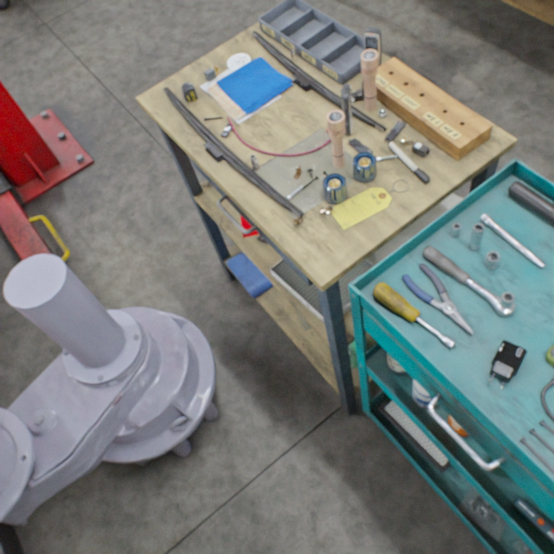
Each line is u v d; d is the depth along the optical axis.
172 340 1.674
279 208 1.196
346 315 1.443
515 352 0.971
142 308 1.750
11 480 1.317
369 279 1.105
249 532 1.686
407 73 1.290
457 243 1.132
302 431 1.814
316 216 1.170
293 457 1.776
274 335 2.005
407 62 2.622
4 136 2.371
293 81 1.386
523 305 1.043
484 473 1.229
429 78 2.547
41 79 2.969
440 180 1.168
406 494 1.673
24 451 1.348
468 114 1.198
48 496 1.499
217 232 1.908
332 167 1.231
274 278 1.535
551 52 2.506
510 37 2.596
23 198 2.524
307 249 1.130
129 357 1.503
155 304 2.150
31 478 1.429
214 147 1.294
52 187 2.549
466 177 1.163
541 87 2.412
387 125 1.270
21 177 2.533
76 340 1.362
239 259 2.017
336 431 1.797
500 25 2.646
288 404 1.867
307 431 1.811
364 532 1.639
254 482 1.756
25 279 1.259
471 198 1.153
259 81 1.392
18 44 3.152
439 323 1.049
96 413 1.478
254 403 1.887
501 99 2.414
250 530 1.689
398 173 1.195
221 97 1.391
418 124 1.230
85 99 2.838
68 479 1.497
